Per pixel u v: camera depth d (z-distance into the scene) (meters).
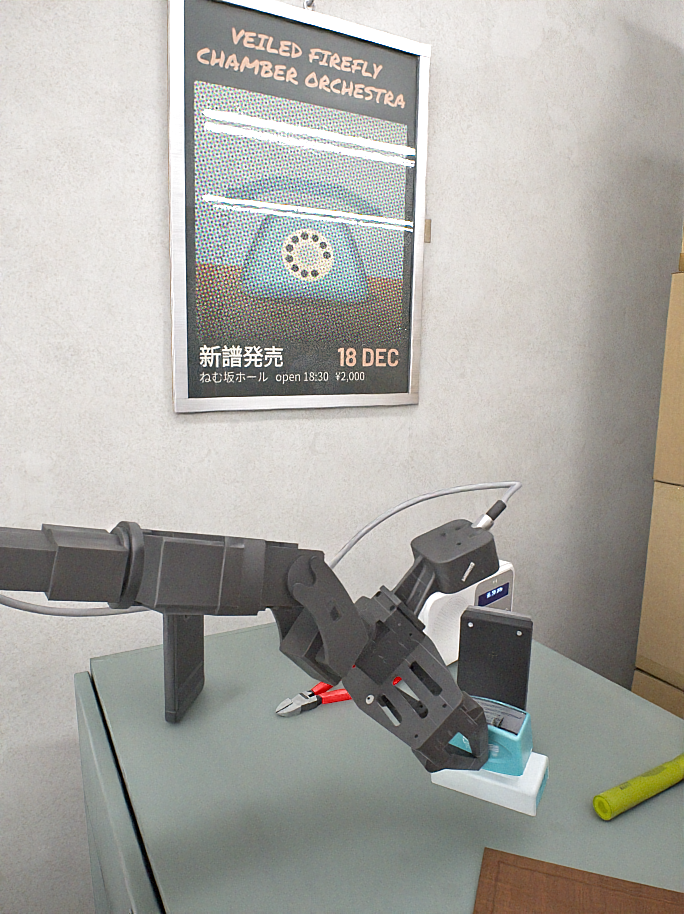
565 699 0.677
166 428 0.840
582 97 1.102
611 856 0.457
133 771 0.550
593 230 1.162
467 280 1.040
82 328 0.771
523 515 1.184
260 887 0.430
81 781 0.855
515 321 1.103
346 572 1.012
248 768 0.559
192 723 0.626
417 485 1.054
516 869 0.445
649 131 1.197
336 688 0.698
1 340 0.730
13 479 0.759
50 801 0.838
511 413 1.130
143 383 0.817
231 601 0.315
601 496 1.284
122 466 0.820
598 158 1.142
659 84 1.193
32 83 0.703
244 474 0.903
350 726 0.626
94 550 0.296
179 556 0.300
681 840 0.471
